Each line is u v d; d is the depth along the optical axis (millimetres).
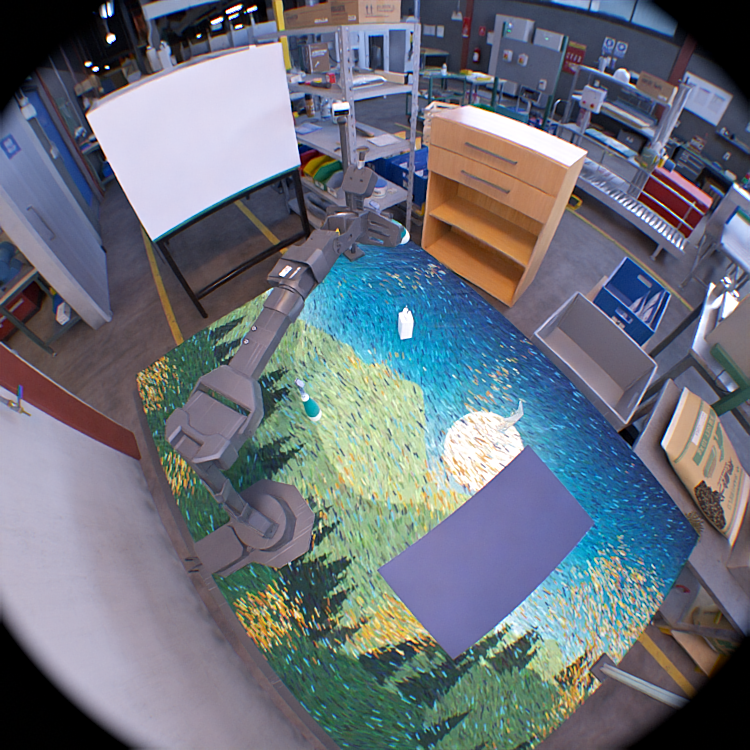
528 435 773
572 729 788
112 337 2057
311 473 737
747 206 1538
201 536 647
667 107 1797
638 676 876
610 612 519
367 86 1264
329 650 525
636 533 614
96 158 3915
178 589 1115
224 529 613
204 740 507
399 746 392
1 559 391
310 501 703
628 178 3539
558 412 801
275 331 409
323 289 1025
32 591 427
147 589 921
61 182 1963
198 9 8452
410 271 1062
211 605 1206
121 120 869
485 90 5693
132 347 1999
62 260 1544
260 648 518
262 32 4698
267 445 771
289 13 1212
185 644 857
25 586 415
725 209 1760
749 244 1743
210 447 329
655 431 929
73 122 2805
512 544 636
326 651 524
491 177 1481
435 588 596
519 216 1932
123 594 774
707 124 2703
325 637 541
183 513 673
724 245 1639
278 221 2653
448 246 2371
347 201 904
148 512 1342
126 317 2155
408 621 562
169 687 603
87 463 1069
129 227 2888
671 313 2132
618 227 2742
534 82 2672
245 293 2210
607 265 2393
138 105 875
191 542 640
